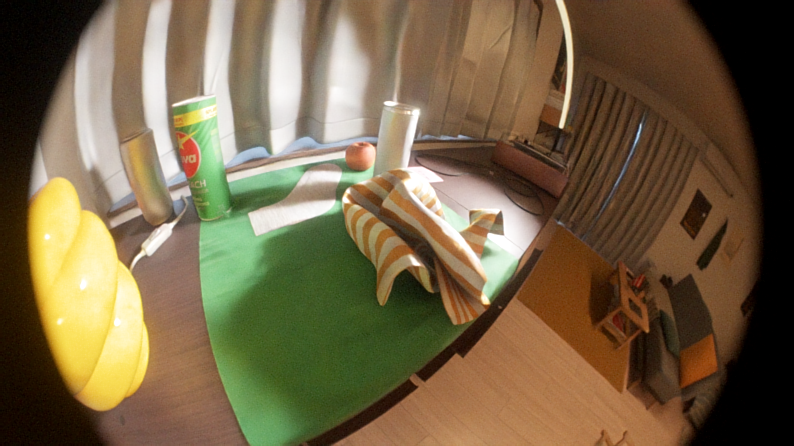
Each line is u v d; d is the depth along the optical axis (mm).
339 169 429
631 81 1057
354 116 504
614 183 1678
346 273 233
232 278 189
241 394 104
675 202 958
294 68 334
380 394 143
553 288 1440
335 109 434
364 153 408
